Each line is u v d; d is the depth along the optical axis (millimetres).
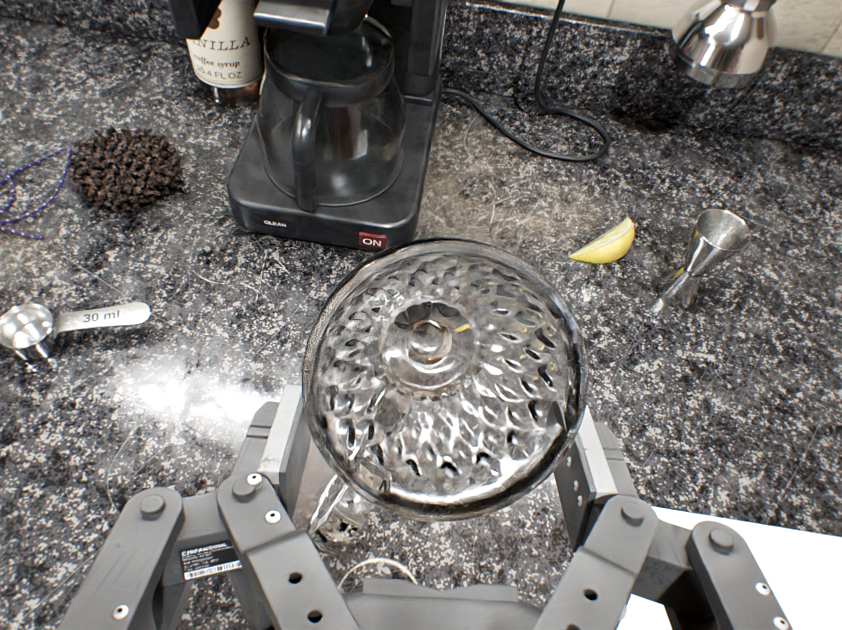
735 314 569
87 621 112
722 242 527
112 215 568
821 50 625
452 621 118
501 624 118
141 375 487
